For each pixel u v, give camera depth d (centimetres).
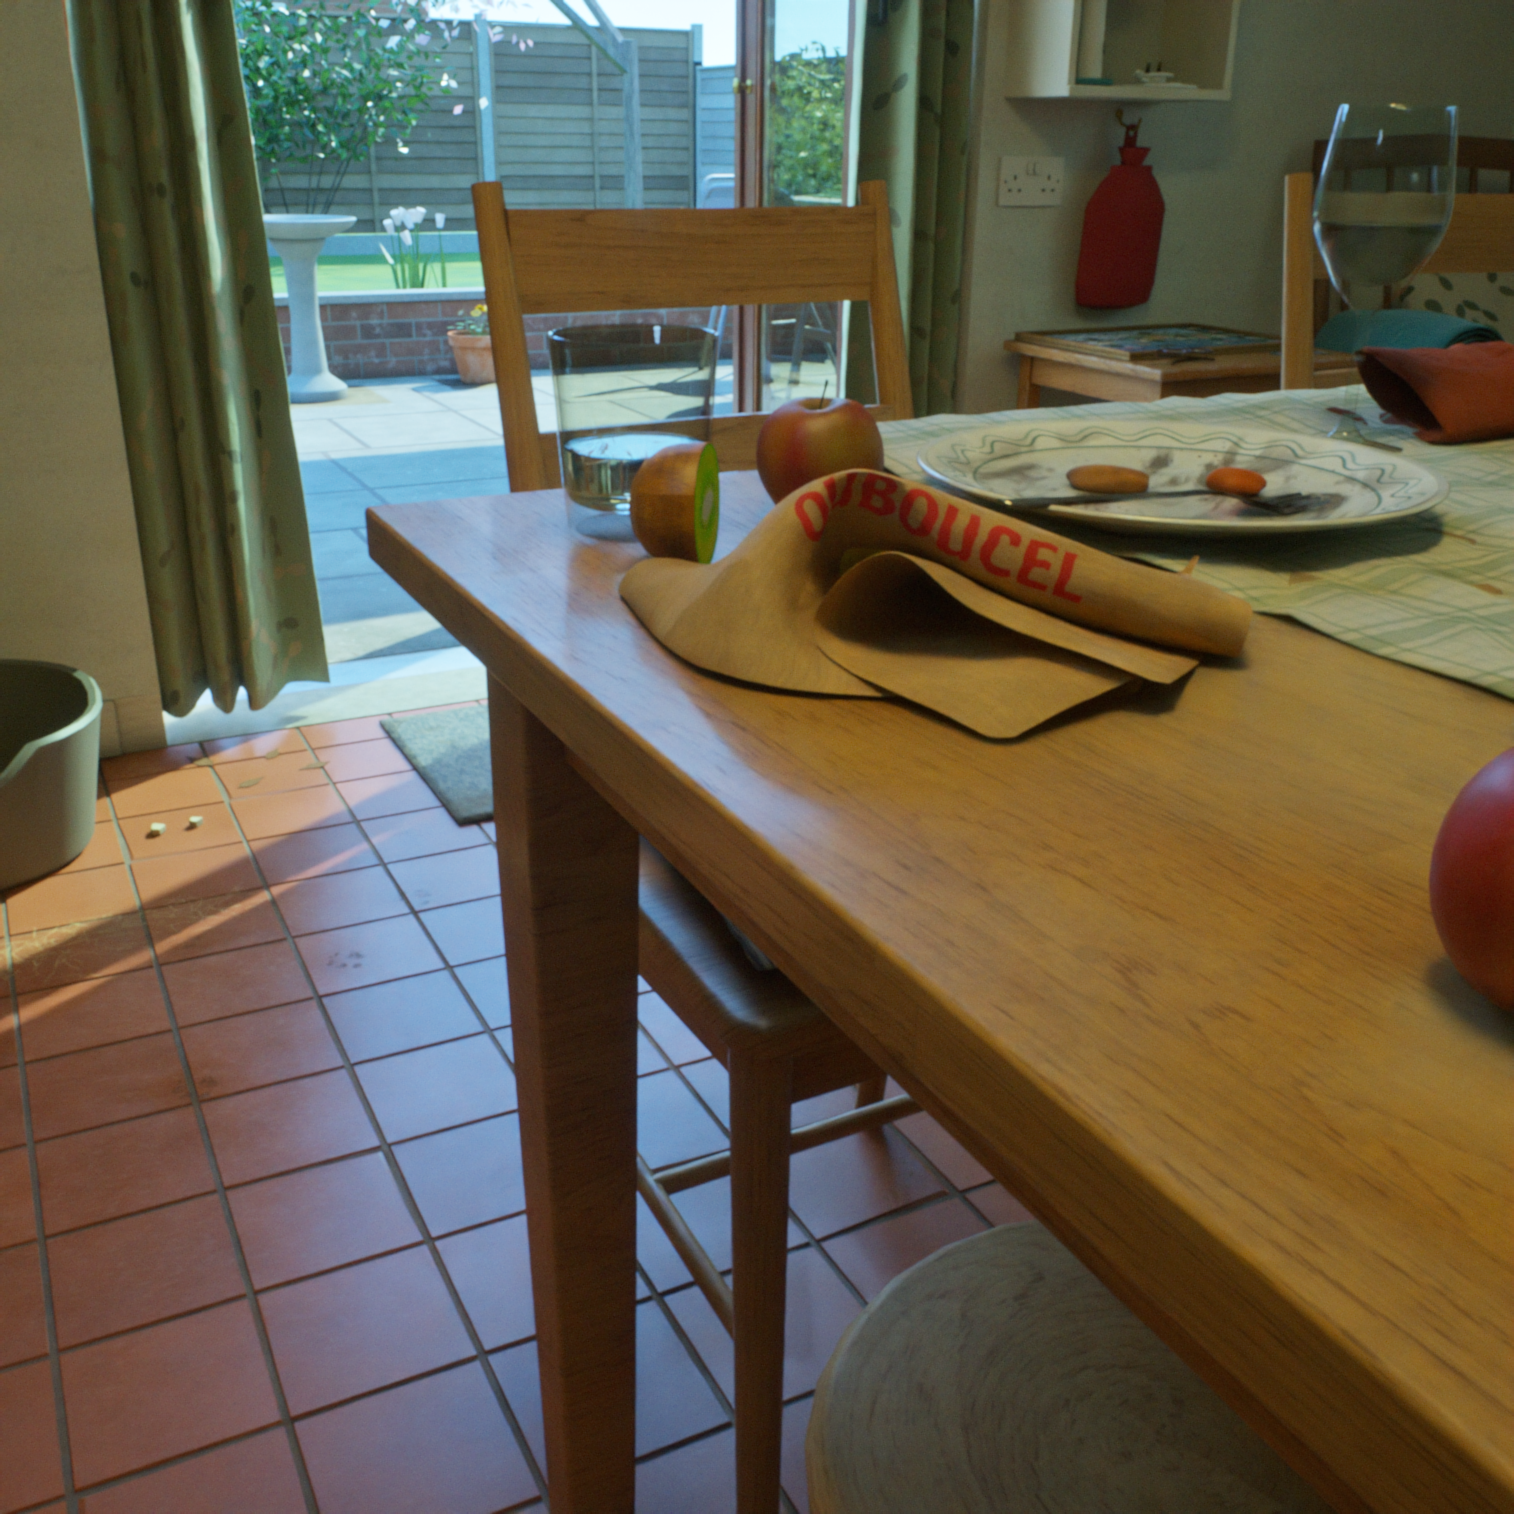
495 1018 172.5
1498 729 49.9
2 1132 151.8
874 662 53.8
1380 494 76.4
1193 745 48.2
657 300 120.7
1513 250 155.3
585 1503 95.7
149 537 236.3
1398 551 70.7
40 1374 122.3
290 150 1228.2
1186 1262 27.6
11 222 212.8
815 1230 139.6
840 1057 93.4
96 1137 151.2
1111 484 78.8
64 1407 119.4
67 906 196.2
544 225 113.6
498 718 78.2
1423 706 51.8
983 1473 58.8
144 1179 145.2
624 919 81.2
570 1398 91.9
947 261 284.3
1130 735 49.0
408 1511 110.5
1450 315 273.3
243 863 208.3
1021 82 271.3
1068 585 54.5
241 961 183.7
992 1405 62.0
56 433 224.4
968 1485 58.3
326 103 1228.5
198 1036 168.3
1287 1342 25.6
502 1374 122.9
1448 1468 22.8
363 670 282.4
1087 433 88.8
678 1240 108.6
